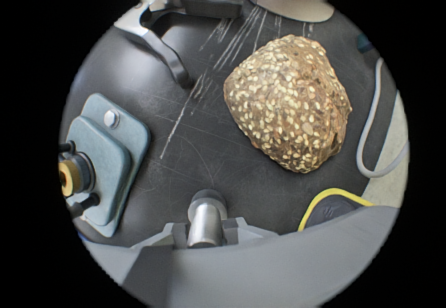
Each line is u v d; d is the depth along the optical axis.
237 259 0.050
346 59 0.140
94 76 0.117
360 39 0.132
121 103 0.125
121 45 0.117
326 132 0.103
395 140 0.140
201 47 0.127
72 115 0.118
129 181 0.124
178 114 0.132
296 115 0.100
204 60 0.128
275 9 0.125
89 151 0.103
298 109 0.100
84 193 0.103
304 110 0.100
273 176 0.145
